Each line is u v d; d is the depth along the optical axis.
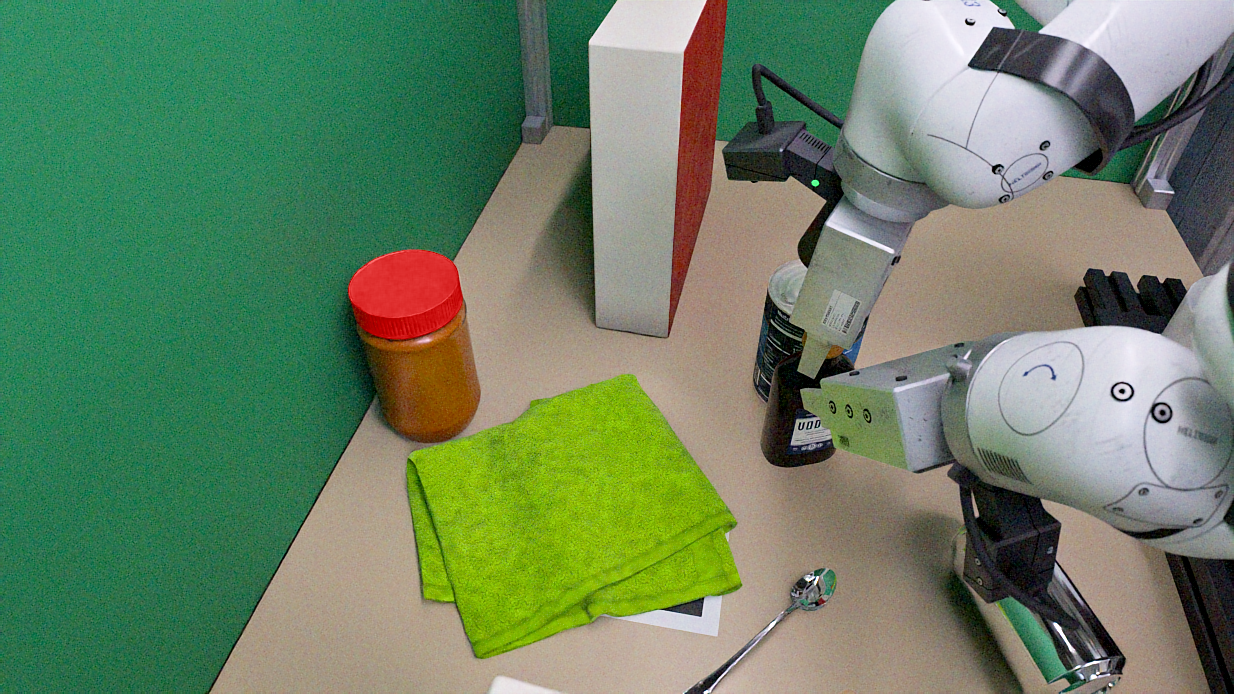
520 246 0.885
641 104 0.610
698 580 0.570
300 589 0.571
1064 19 0.339
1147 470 0.281
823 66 0.971
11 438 0.342
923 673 0.525
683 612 0.559
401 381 0.611
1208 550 0.309
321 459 0.631
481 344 0.766
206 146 0.447
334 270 0.613
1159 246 0.890
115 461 0.408
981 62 0.360
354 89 0.605
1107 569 0.582
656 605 0.558
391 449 0.669
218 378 0.487
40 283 0.348
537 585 0.559
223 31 0.447
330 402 0.634
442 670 0.527
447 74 0.781
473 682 0.521
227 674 0.523
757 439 0.678
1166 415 0.279
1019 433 0.319
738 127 1.049
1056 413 0.302
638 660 0.533
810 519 0.617
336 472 0.650
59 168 0.350
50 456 0.365
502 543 0.582
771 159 0.483
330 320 0.617
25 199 0.334
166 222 0.424
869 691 0.516
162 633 0.461
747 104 1.024
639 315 0.758
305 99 0.541
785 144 0.481
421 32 0.709
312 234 0.574
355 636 0.544
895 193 0.435
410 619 0.554
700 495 0.604
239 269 0.494
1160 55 0.333
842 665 0.529
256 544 0.552
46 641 0.374
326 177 0.583
